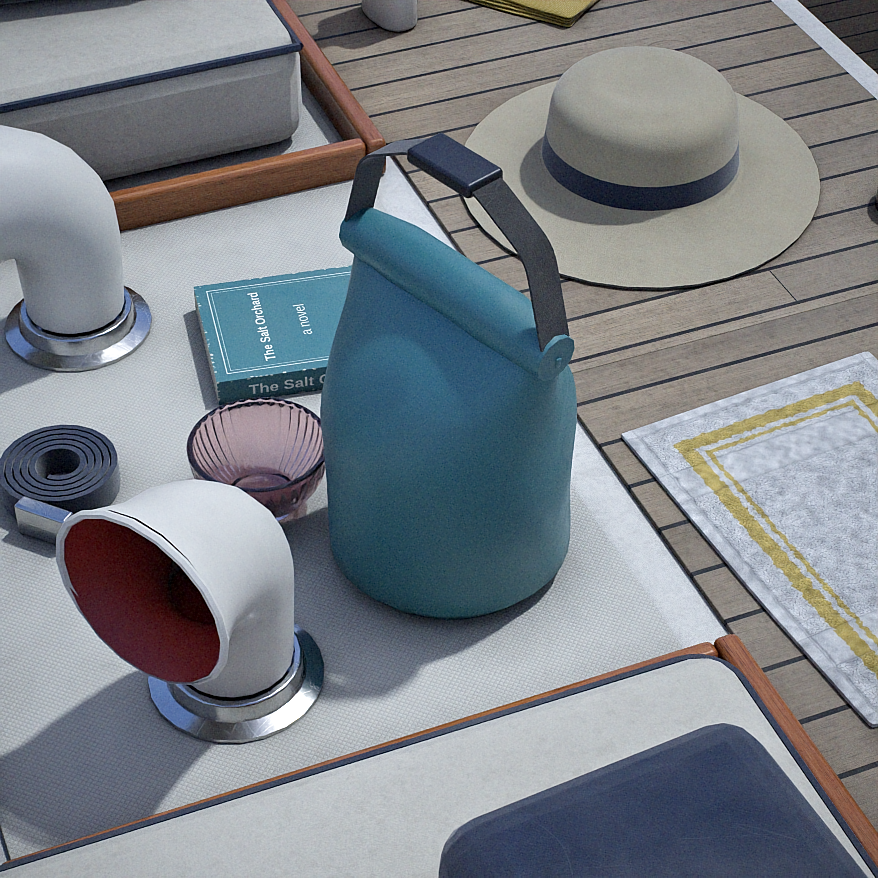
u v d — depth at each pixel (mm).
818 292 1770
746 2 2149
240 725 1388
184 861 1165
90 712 1405
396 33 2096
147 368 1686
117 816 1338
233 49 1849
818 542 1531
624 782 1083
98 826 1332
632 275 1776
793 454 1605
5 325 1721
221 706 1382
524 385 1329
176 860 1165
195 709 1391
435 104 1994
